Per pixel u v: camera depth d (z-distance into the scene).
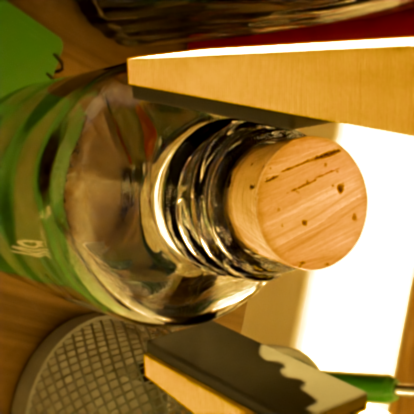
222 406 0.127
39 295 0.398
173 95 0.124
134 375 0.413
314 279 0.613
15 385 0.392
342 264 0.603
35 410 0.383
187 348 0.137
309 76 0.102
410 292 0.570
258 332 0.628
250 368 0.130
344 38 0.396
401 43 0.095
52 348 0.393
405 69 0.091
